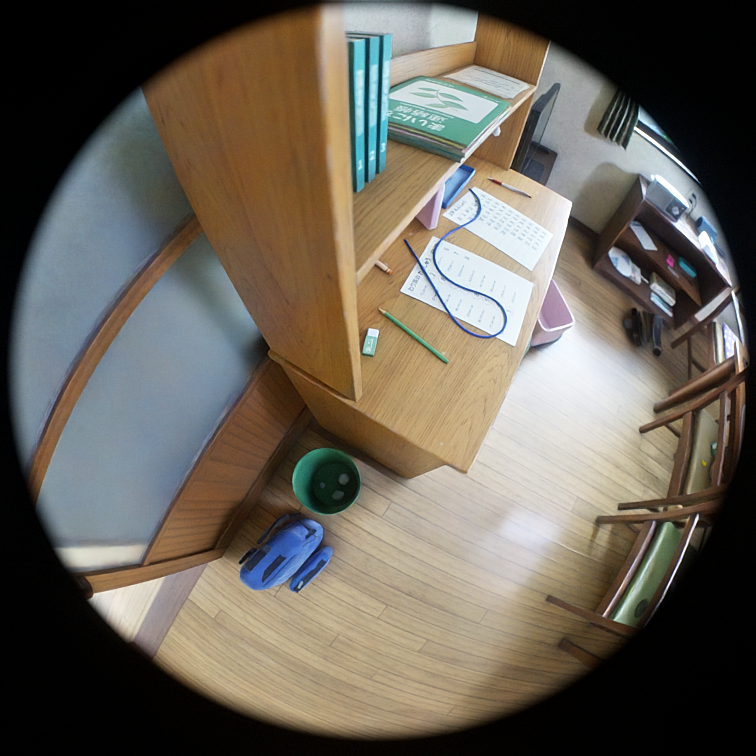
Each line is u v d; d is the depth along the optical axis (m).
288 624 0.987
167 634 0.887
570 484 1.212
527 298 0.678
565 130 1.249
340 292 0.274
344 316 0.310
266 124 0.141
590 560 1.075
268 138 0.151
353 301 0.305
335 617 1.011
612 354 1.444
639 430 1.288
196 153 0.191
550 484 1.215
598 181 1.389
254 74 0.108
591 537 1.117
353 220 0.301
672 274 1.233
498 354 0.628
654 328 1.466
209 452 0.675
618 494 1.183
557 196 0.835
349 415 0.729
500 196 0.807
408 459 0.807
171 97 0.137
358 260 0.282
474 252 0.720
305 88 0.110
